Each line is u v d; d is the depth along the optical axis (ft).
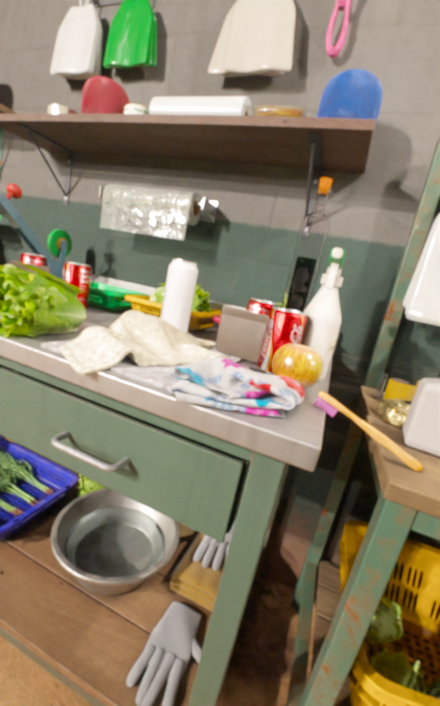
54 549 2.369
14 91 3.853
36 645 2.052
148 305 2.688
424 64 2.394
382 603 2.343
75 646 2.094
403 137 2.516
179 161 3.221
